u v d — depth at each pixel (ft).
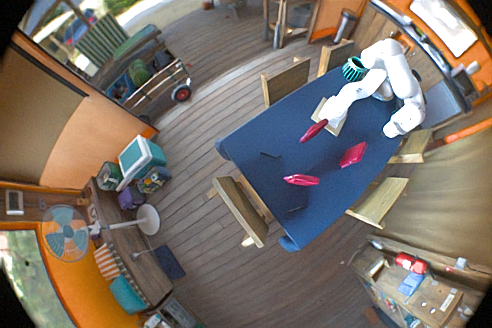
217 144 3.024
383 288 2.237
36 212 1.494
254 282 4.309
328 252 4.355
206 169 5.157
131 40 5.720
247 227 2.037
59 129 1.953
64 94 1.595
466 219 1.059
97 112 2.783
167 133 5.529
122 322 2.120
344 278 4.065
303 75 2.909
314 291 4.069
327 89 2.737
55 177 2.537
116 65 5.719
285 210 2.354
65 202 2.934
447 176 2.501
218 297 4.224
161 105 5.831
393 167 4.724
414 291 1.383
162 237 4.764
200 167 5.183
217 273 4.435
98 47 4.810
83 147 3.089
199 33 6.755
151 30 5.791
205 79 5.922
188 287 4.335
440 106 3.235
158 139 5.510
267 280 4.301
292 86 3.019
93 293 2.067
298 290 4.140
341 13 4.315
